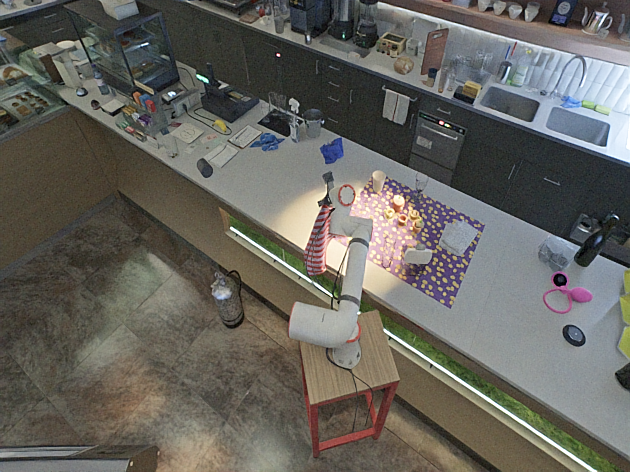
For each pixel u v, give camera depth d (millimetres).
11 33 3919
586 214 2920
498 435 2119
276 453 2291
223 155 2480
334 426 2393
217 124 2679
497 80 3165
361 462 2267
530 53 3019
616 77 2788
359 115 3679
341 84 3596
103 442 2320
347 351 1641
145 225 3456
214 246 3053
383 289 1848
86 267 3147
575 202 2888
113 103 2811
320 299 2553
